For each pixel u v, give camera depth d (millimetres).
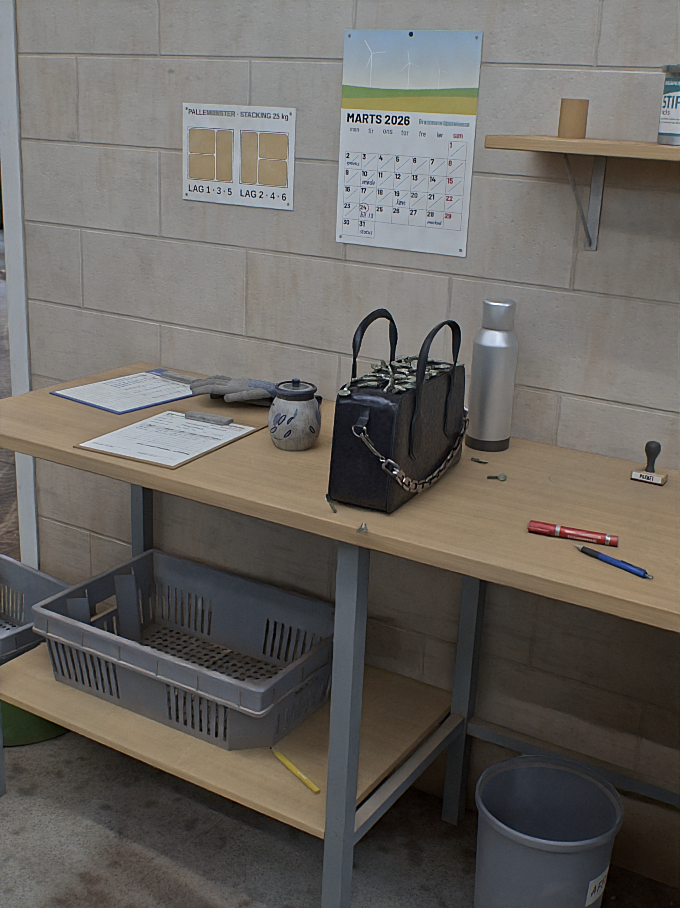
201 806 2427
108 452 1940
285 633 2418
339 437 1713
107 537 2853
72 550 2937
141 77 2426
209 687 2063
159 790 2476
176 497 2689
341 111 2186
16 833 2307
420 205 2147
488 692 2354
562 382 2089
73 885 2164
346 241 2255
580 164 1966
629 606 1461
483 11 1987
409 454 1729
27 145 2656
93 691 2288
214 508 2632
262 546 2583
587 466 1997
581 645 2208
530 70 1970
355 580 1727
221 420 2128
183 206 2455
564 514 1754
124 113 2476
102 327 2676
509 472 1944
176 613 2676
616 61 1887
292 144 2264
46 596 2771
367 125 2164
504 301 1993
